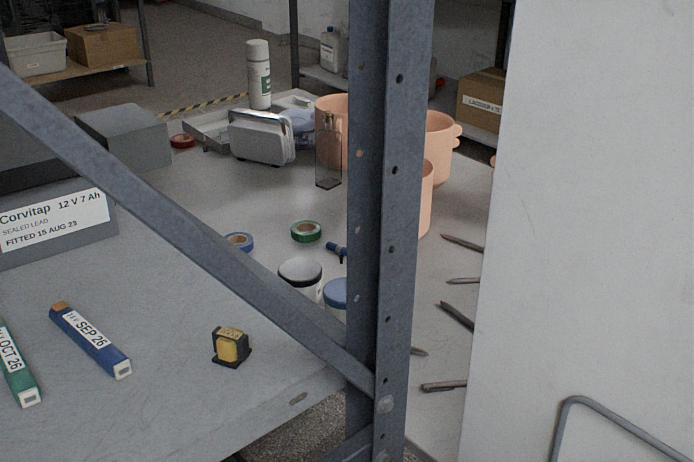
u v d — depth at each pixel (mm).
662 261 482
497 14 4071
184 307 760
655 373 517
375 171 602
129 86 4670
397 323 640
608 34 458
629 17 443
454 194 1596
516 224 573
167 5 6840
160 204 424
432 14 511
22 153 1118
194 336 717
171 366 676
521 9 502
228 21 6284
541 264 566
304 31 5523
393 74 508
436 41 4500
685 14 416
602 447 581
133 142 1633
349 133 563
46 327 728
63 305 724
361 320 674
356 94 551
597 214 510
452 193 1600
